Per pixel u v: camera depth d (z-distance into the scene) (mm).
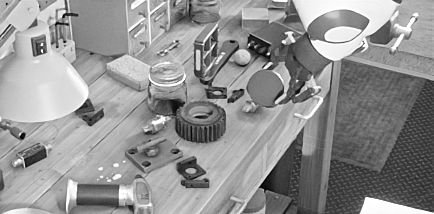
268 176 2611
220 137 1618
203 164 1553
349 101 3380
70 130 1646
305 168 2335
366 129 3210
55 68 1066
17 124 1663
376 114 3300
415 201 2853
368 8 1362
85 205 1451
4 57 1753
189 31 2004
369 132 3193
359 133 3187
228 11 2097
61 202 1458
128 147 1598
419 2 3594
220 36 1984
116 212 1435
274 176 2615
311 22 1348
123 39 1849
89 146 1600
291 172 2777
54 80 1060
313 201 2383
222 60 1860
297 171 2994
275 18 2066
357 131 3198
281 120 1733
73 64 1868
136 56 1899
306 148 2297
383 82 3508
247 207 2312
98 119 1671
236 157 1572
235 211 1724
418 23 3646
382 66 3631
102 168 1542
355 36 1396
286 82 1805
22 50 1046
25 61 1054
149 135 1633
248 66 1866
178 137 1628
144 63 1815
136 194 1428
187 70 1847
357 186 2922
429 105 3371
